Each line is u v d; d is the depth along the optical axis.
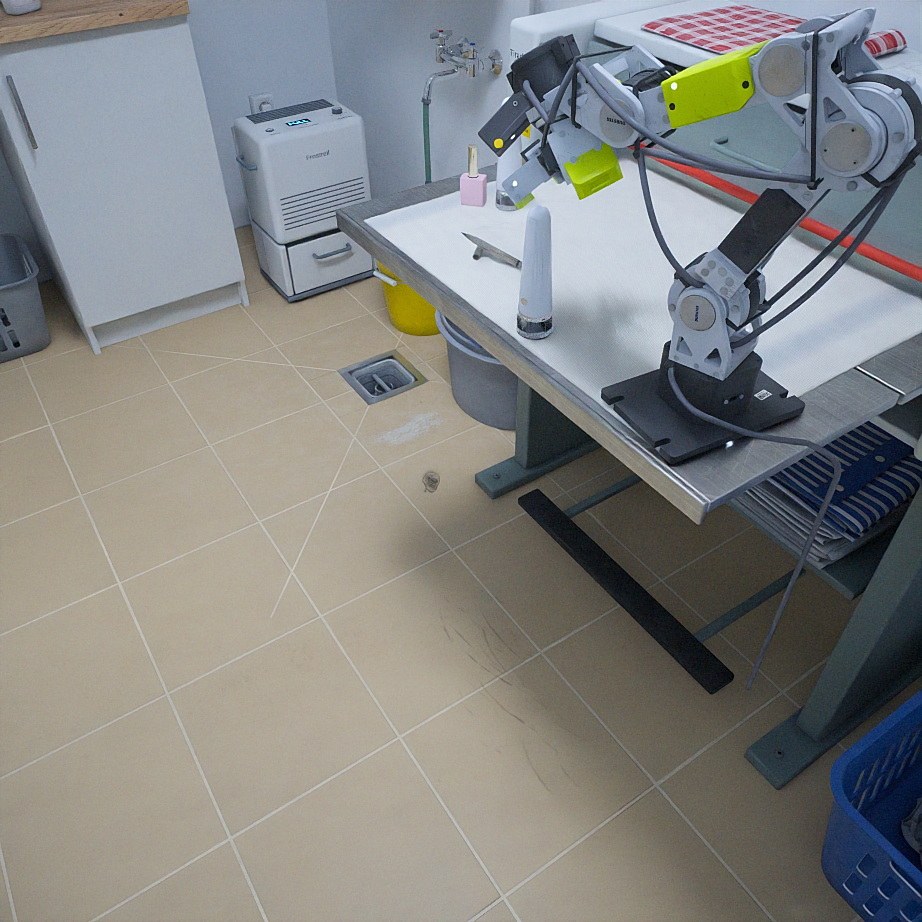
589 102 0.717
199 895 1.286
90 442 2.119
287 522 1.894
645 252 1.122
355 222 1.214
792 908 1.259
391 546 1.832
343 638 1.648
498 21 2.015
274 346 2.441
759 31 1.226
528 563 1.789
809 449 0.823
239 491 1.975
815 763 1.434
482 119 2.236
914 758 1.381
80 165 2.082
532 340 0.965
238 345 2.447
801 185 0.648
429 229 1.186
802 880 1.290
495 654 1.614
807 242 1.137
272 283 2.672
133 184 2.182
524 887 1.288
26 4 1.885
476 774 1.429
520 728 1.493
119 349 2.440
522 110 0.836
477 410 2.129
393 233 1.178
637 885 1.288
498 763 1.443
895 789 1.391
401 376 2.362
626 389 0.874
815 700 1.385
